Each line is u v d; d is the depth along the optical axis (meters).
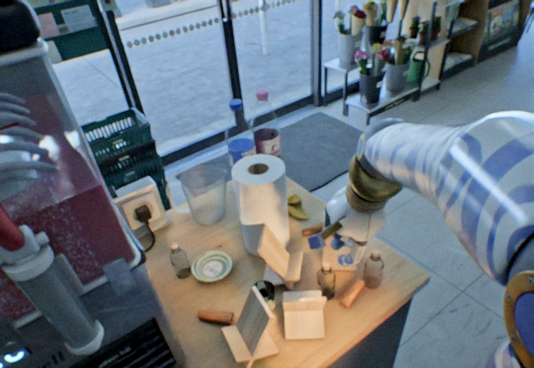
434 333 1.645
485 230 0.174
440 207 0.223
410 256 2.000
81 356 0.529
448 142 0.232
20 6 0.277
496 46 3.938
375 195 0.469
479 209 0.180
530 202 0.156
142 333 0.577
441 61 3.457
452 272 1.890
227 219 1.035
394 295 0.787
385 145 0.360
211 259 0.910
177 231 1.017
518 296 0.143
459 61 3.713
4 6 0.272
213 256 0.913
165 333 0.612
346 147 2.904
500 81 3.539
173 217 1.066
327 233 0.525
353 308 0.773
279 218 0.848
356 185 0.468
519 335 0.145
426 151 0.262
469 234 0.188
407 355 1.580
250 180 0.785
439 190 0.220
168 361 0.650
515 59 3.905
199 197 1.127
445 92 3.481
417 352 1.586
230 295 0.832
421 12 3.412
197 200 1.116
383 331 0.876
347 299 0.767
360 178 0.461
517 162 0.174
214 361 0.713
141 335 0.578
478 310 1.709
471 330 1.637
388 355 1.004
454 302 1.755
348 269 0.846
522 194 0.161
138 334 0.573
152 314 0.573
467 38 3.788
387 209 2.310
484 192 0.180
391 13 3.305
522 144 0.180
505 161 0.179
